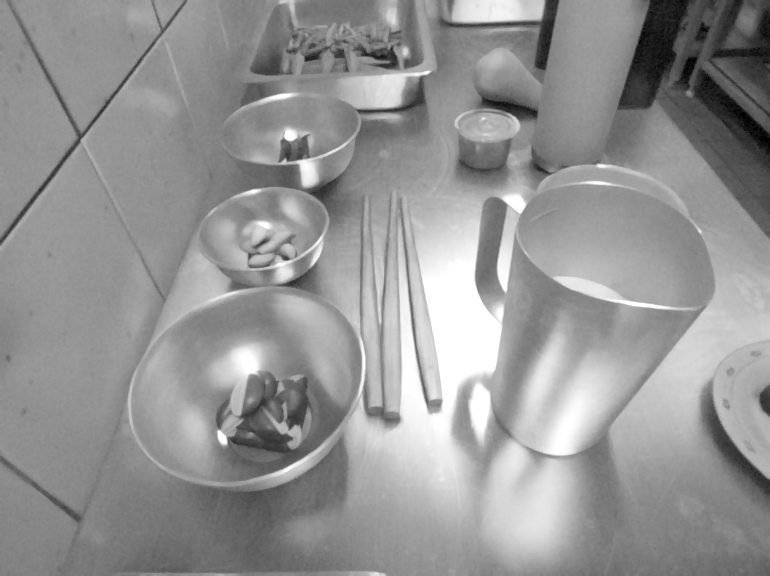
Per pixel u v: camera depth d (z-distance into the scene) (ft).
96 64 1.279
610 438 1.202
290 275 1.469
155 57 1.609
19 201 0.997
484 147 1.892
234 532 1.087
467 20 2.982
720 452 1.168
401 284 1.577
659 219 0.958
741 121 7.498
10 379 0.957
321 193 1.922
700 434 1.200
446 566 1.026
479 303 1.510
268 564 1.041
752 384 1.259
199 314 1.232
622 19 1.506
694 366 1.330
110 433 1.281
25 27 1.033
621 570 1.009
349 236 1.744
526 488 1.128
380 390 1.275
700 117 7.630
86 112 1.229
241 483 0.923
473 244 1.691
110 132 1.333
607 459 1.167
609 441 1.197
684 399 1.265
